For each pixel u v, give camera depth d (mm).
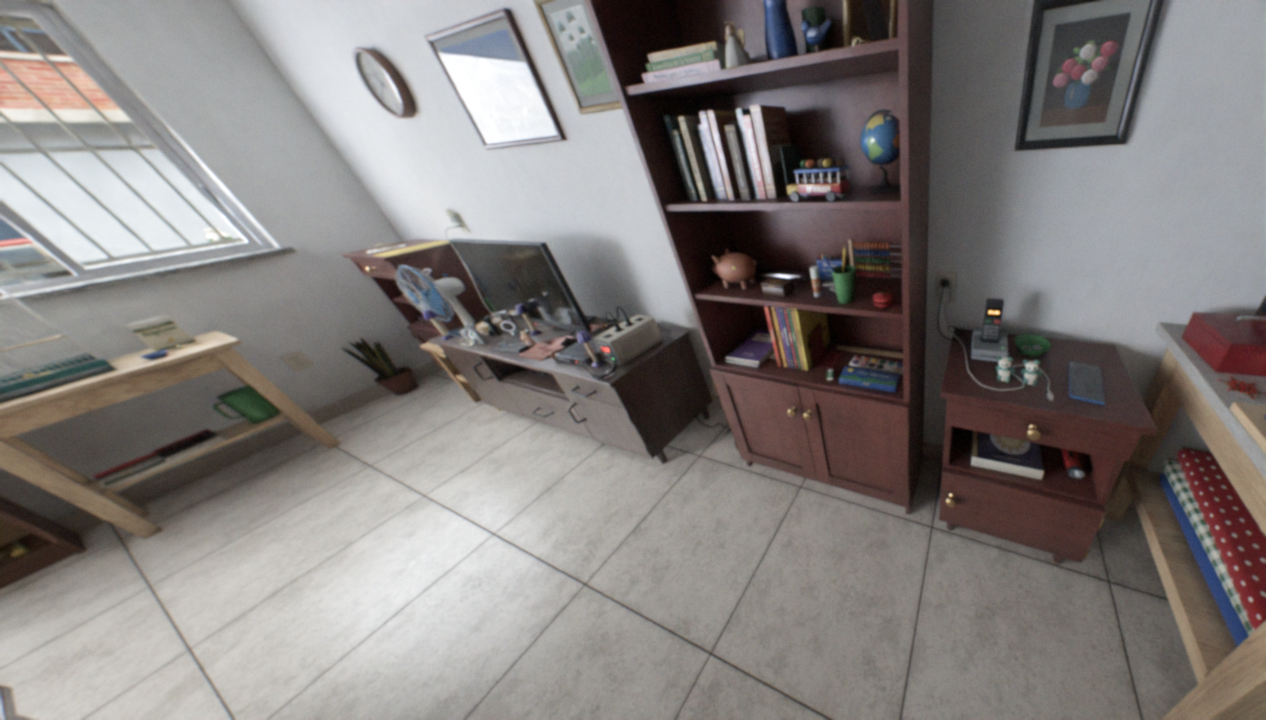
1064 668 934
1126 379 888
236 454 1885
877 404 1082
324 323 2105
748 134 909
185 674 1073
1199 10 680
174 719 984
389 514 1521
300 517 1543
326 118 1959
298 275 2009
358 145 1978
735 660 1001
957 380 936
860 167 1036
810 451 1333
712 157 985
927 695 910
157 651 1133
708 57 822
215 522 1555
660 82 849
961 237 1050
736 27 970
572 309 1570
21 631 1219
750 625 1071
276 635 1147
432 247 1980
